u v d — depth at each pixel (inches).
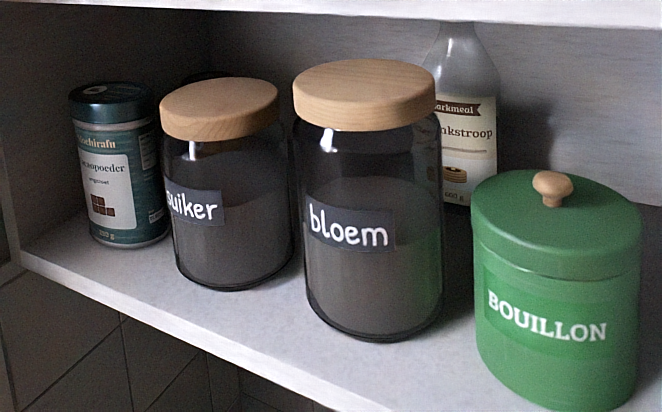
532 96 20.81
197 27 27.88
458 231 18.88
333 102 13.58
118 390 25.20
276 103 17.07
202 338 15.66
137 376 26.16
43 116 20.71
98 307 24.12
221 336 15.24
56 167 21.23
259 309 16.10
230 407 32.45
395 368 13.74
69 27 21.57
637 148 19.30
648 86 18.77
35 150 20.46
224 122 15.88
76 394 23.27
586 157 20.22
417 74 14.94
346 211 13.80
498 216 12.77
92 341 23.89
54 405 22.38
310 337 14.93
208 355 30.58
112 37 23.36
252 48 27.30
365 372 13.70
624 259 11.49
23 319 21.13
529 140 21.17
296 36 25.82
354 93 13.96
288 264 17.95
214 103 16.95
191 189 16.28
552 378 12.09
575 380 11.94
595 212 12.58
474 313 15.26
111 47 23.32
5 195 19.85
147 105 19.07
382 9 11.41
